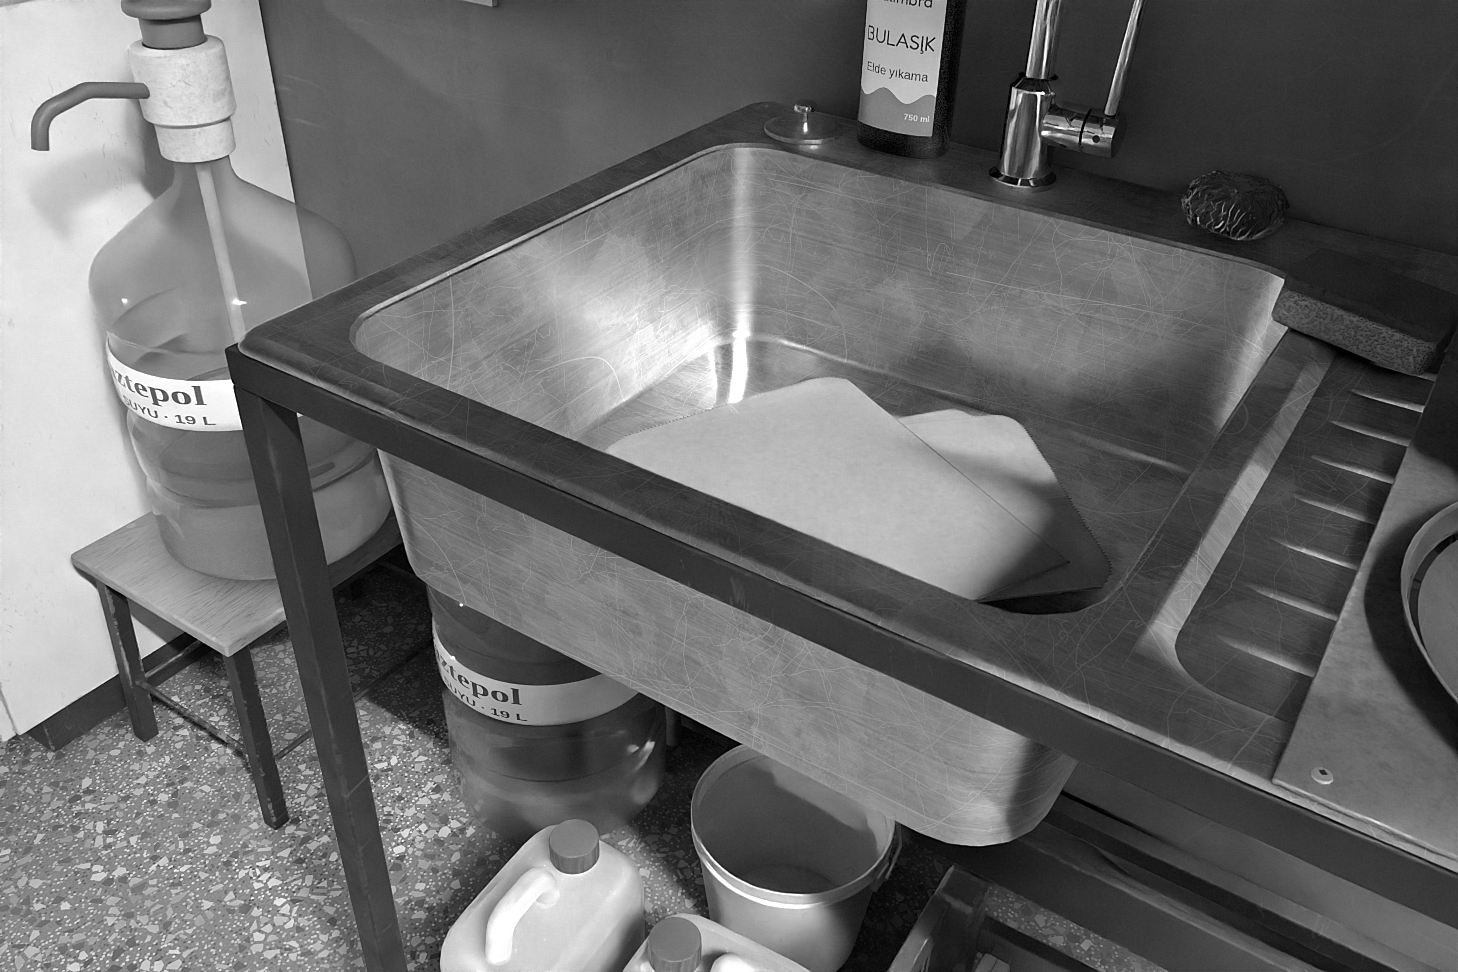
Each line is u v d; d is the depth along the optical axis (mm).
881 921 1424
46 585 1506
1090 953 1396
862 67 1011
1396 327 741
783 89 1147
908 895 1454
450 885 1450
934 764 630
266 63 1521
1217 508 621
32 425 1423
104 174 1395
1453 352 756
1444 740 486
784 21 1114
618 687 1386
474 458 653
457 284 834
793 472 922
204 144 1236
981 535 855
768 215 1077
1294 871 1234
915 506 883
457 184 1447
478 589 793
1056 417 1004
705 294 1091
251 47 1497
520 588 764
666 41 1194
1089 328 959
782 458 938
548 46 1277
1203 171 972
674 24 1180
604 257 958
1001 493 901
